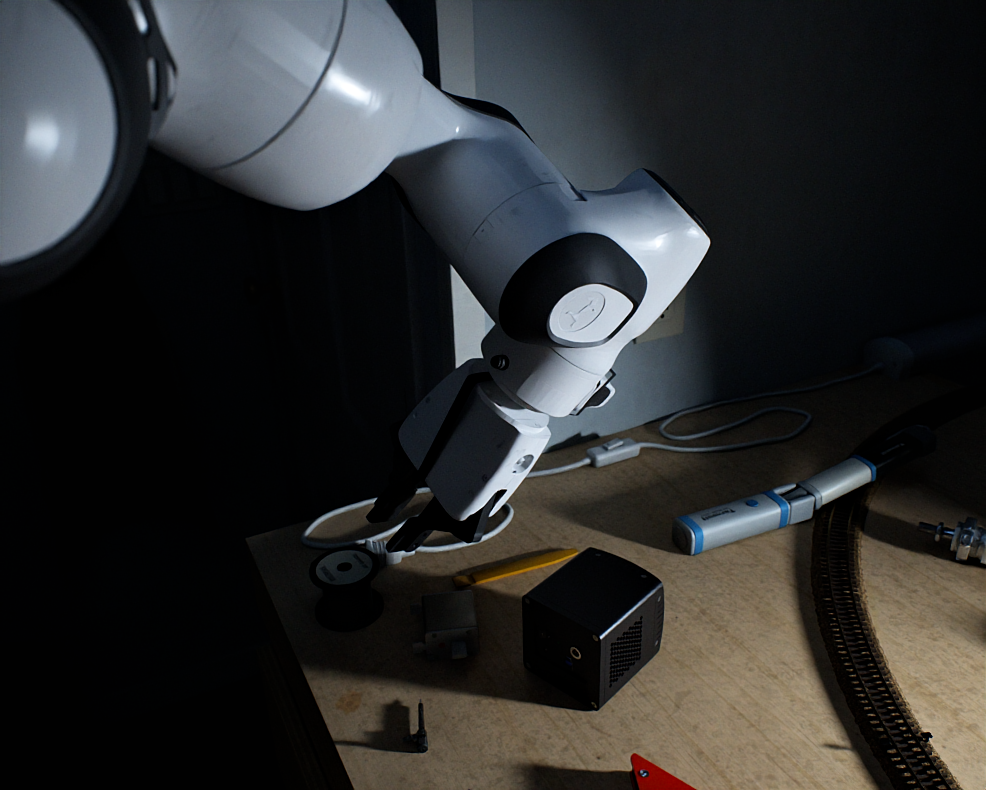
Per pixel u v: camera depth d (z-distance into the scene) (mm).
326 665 739
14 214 211
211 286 1809
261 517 2058
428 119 543
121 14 232
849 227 1133
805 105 1027
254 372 1918
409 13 863
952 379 1351
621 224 558
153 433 1842
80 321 1715
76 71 214
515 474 689
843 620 755
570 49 871
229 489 1995
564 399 651
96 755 1995
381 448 1324
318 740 738
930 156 1150
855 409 1116
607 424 1075
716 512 869
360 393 1363
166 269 1757
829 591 789
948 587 799
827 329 1186
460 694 704
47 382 1631
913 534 873
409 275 996
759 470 993
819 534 871
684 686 702
